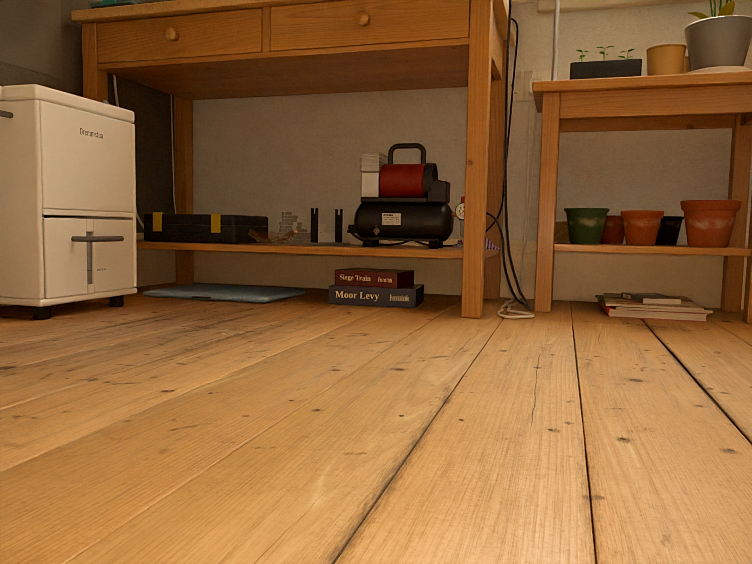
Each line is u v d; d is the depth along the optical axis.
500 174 1.790
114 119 1.437
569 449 0.580
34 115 1.226
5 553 0.380
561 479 0.509
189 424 0.633
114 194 1.447
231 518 0.432
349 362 0.937
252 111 2.083
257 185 2.098
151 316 1.371
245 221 1.794
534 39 1.806
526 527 0.426
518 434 0.620
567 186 1.810
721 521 0.441
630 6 1.725
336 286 1.631
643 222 1.508
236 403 0.710
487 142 1.409
